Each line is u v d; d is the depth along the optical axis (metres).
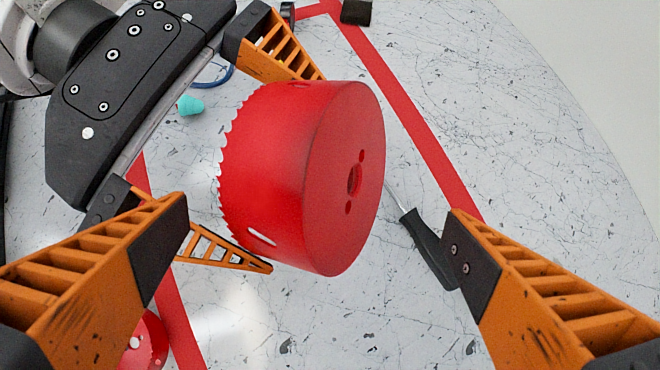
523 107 0.450
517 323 0.067
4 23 0.093
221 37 0.167
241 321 0.328
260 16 0.168
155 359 0.279
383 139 0.178
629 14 0.303
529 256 0.084
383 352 0.321
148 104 0.138
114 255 0.066
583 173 0.412
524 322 0.064
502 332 0.072
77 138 0.118
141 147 0.145
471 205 0.386
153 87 0.136
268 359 0.314
